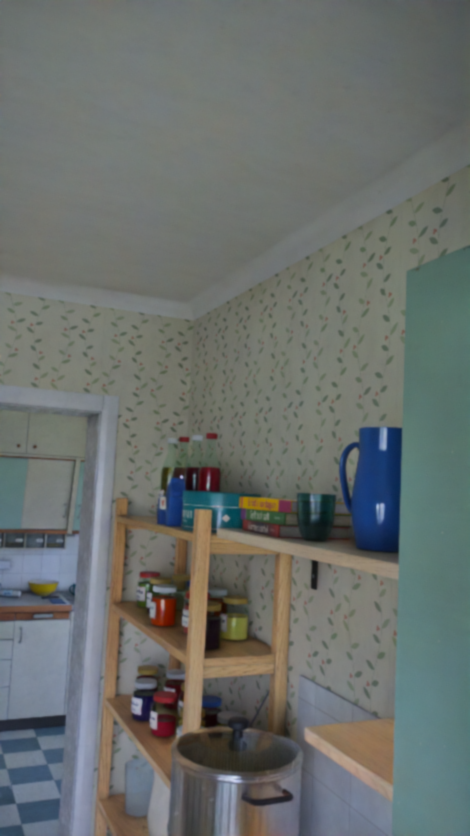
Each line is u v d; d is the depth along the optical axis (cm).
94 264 214.0
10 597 532.6
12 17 100.3
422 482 85.2
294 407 180.9
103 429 241.7
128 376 247.8
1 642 494.6
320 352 171.0
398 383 141.0
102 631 236.4
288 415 183.5
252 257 200.0
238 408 214.2
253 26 99.6
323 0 93.6
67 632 513.6
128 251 200.2
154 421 250.5
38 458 528.0
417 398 87.4
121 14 98.5
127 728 203.0
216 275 218.9
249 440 204.7
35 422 528.6
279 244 187.9
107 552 239.0
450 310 83.2
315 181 148.7
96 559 237.4
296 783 127.8
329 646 155.9
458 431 80.1
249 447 204.3
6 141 137.8
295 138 130.9
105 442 241.5
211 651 171.2
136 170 147.7
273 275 199.4
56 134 134.0
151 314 252.9
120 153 140.4
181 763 126.2
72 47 106.6
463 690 75.9
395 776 85.0
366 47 103.1
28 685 500.0
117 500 235.6
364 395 151.8
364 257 156.5
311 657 162.5
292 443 180.2
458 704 76.4
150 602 200.3
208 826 121.4
